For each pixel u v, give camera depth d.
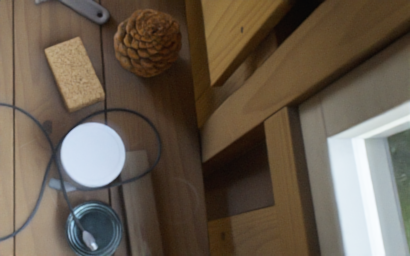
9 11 0.877
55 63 0.820
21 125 0.824
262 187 0.668
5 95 0.837
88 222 0.755
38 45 0.860
